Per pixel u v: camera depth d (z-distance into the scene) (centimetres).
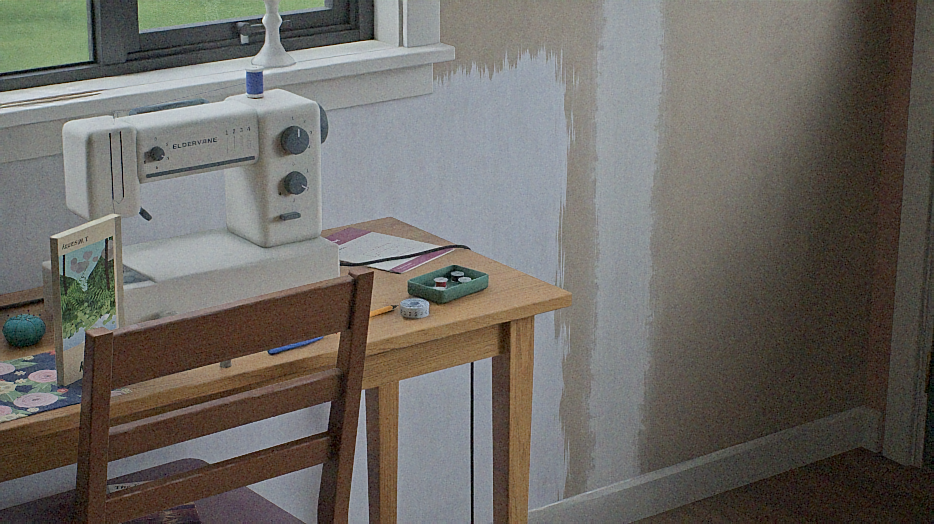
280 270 294.7
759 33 388.5
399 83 339.3
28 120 296.6
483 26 348.4
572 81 363.6
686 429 404.6
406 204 348.3
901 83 410.8
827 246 415.8
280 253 295.4
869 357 432.0
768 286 408.2
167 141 283.5
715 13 380.2
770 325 411.6
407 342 289.0
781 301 411.7
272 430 343.6
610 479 395.3
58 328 265.4
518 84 356.3
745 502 409.4
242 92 321.5
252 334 262.6
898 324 421.2
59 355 266.6
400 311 295.6
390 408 342.8
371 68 330.6
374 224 338.4
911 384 421.3
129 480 309.7
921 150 407.5
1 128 294.5
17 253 306.6
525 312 300.9
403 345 288.7
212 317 257.0
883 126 416.7
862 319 428.3
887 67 412.8
